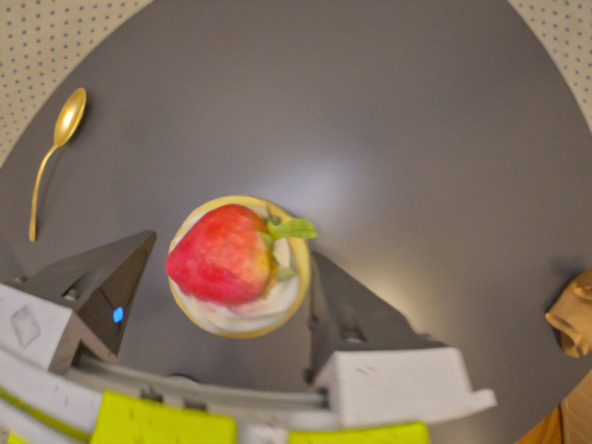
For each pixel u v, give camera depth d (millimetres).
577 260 238
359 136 250
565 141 234
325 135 251
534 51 230
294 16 247
